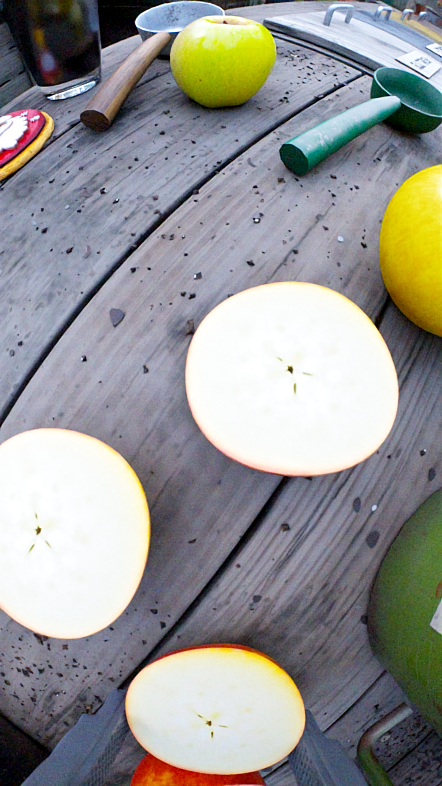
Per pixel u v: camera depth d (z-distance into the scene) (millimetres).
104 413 135
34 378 134
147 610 123
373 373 105
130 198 152
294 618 128
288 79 188
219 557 130
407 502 141
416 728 117
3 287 139
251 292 119
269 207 159
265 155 166
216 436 98
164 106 168
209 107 169
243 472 137
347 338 110
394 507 140
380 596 121
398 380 150
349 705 120
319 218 161
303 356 108
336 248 158
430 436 147
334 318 114
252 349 109
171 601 125
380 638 111
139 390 138
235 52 116
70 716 105
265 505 147
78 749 51
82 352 138
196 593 127
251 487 136
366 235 162
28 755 76
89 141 158
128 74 139
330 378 105
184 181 157
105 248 146
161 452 135
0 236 143
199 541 130
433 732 112
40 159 153
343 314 114
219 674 92
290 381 104
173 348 142
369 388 103
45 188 150
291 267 153
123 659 117
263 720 83
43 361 142
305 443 97
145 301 144
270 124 173
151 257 148
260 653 98
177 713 85
